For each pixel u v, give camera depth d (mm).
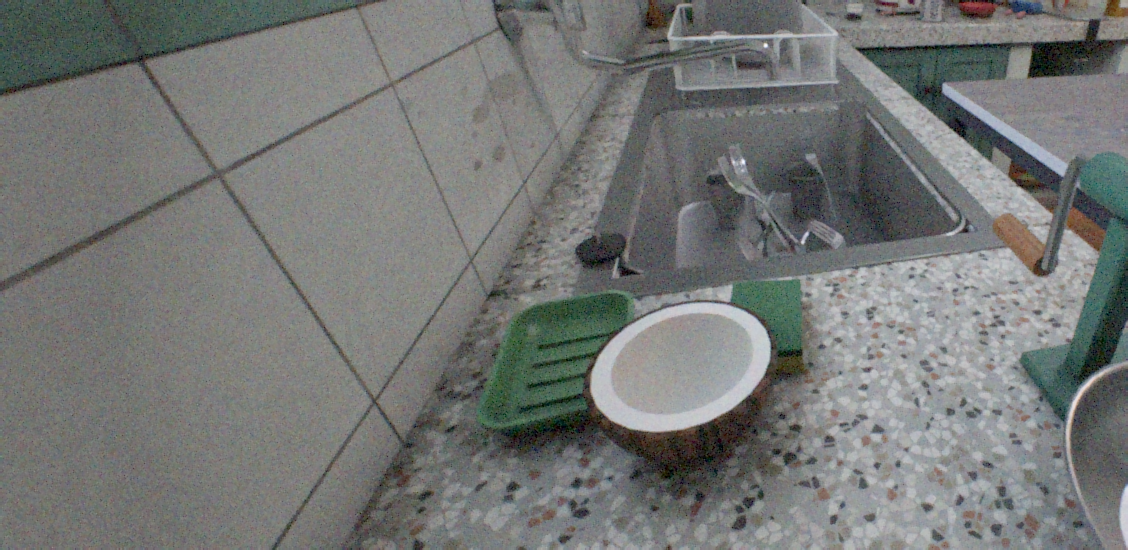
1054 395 351
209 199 218
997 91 1060
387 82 343
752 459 316
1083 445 297
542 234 535
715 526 281
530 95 596
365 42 326
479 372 371
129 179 190
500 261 475
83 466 168
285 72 264
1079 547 276
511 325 381
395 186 340
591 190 624
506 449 318
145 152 197
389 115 342
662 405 324
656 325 332
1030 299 460
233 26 236
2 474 150
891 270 494
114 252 183
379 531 274
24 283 159
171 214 203
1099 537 226
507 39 548
